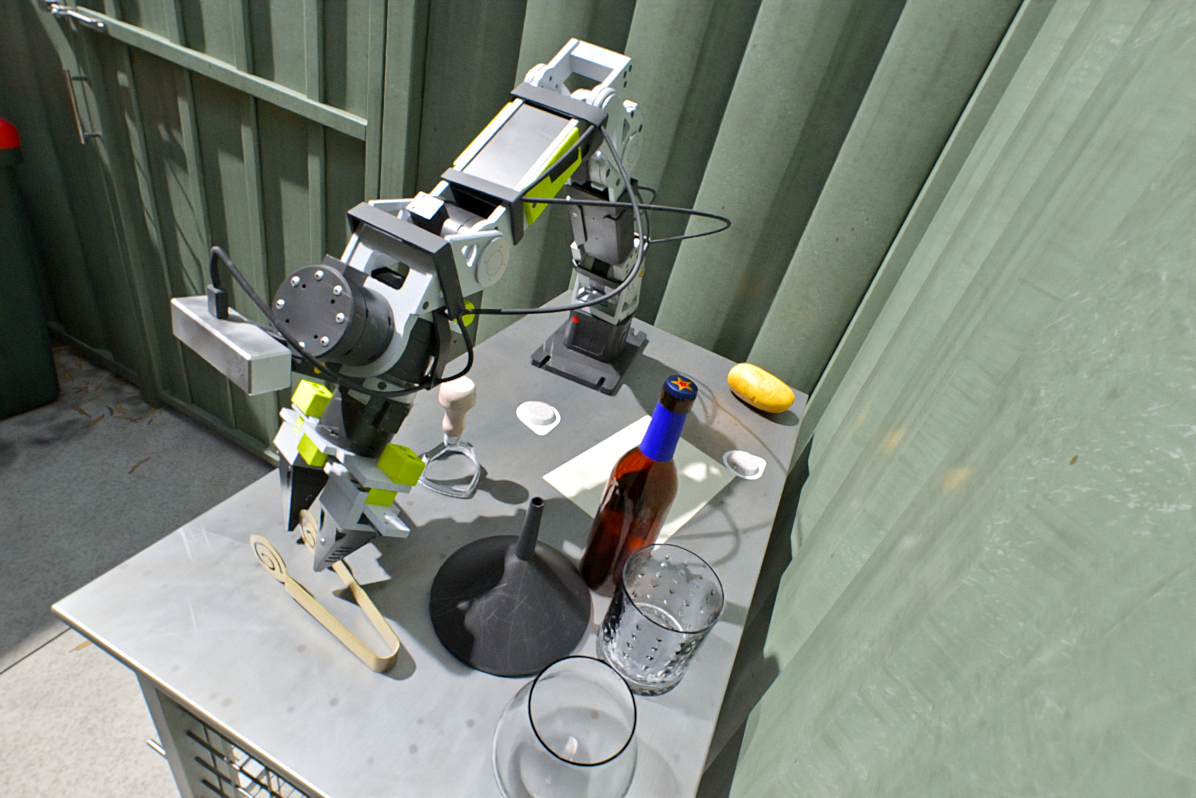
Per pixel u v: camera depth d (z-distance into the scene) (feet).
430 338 1.485
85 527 5.026
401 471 1.429
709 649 1.729
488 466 2.111
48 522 4.975
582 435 2.407
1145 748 0.483
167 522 5.269
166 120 4.470
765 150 2.966
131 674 4.223
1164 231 0.804
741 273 3.293
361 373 1.349
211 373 5.738
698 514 2.203
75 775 3.686
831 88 2.797
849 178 2.874
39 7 4.239
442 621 1.530
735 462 2.489
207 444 6.112
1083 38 1.634
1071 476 0.766
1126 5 1.443
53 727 3.853
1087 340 0.870
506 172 1.560
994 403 1.095
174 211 4.897
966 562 0.920
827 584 1.763
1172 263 0.753
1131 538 0.707
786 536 2.657
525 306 3.955
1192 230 0.744
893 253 2.860
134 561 1.479
